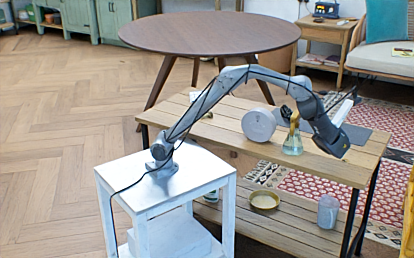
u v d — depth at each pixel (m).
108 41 5.330
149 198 1.350
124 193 1.376
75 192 2.436
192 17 3.256
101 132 3.122
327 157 1.514
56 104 3.599
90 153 2.842
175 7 5.102
